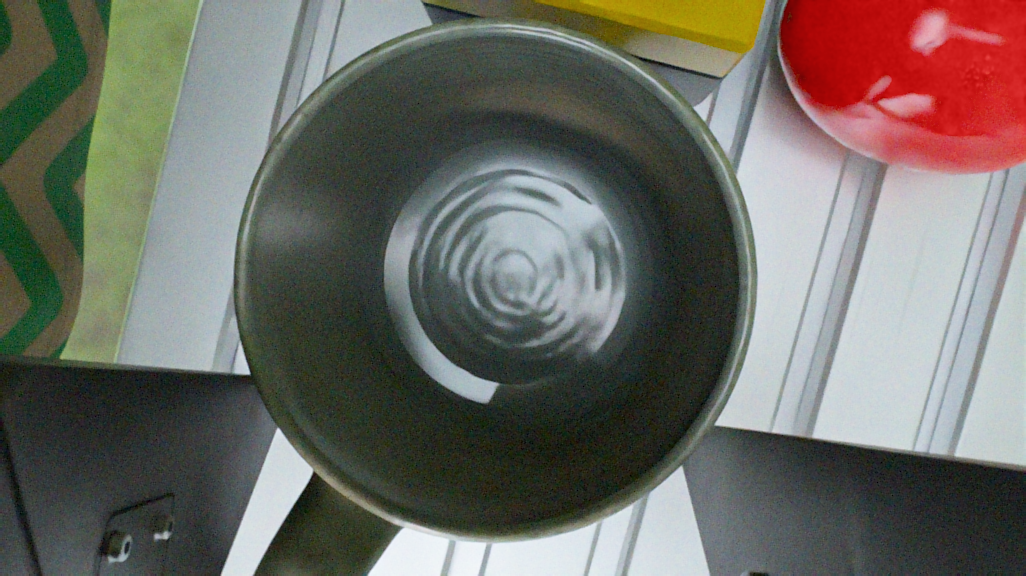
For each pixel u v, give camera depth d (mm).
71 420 67
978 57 149
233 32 208
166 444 92
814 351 217
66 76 195
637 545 208
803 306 205
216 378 108
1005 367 203
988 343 203
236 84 208
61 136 198
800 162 203
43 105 189
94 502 74
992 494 70
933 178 202
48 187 196
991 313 204
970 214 202
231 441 120
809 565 102
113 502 78
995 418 204
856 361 205
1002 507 69
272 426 148
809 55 163
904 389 204
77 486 70
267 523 212
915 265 203
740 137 205
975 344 206
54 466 65
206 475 109
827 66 161
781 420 218
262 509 212
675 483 207
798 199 204
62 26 190
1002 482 69
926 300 203
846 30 156
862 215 207
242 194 209
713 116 216
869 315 204
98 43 205
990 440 204
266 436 144
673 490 208
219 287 210
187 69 209
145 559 89
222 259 210
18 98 180
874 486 89
